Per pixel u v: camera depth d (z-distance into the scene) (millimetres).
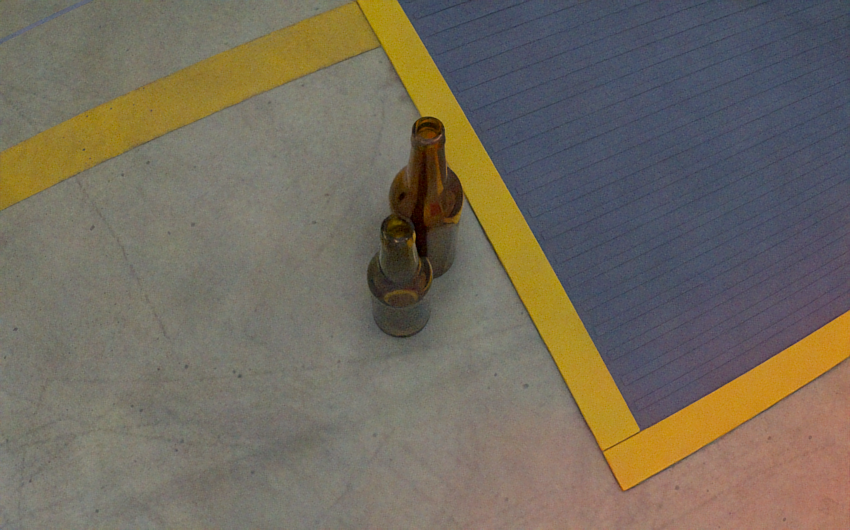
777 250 872
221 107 921
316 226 871
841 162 917
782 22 990
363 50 952
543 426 801
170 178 888
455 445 792
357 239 867
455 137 909
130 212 872
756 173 906
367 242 866
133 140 904
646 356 826
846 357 828
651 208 886
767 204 892
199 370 812
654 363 822
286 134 911
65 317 827
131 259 853
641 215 881
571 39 964
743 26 983
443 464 785
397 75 942
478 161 899
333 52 951
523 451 792
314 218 875
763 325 840
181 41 956
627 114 928
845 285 858
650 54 961
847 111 944
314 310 838
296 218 874
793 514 770
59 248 855
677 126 924
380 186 890
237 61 944
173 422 791
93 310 831
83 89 930
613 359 823
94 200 877
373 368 818
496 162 901
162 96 925
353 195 885
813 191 899
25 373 803
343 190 887
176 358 815
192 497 765
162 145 903
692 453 793
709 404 807
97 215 870
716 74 954
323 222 873
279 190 885
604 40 966
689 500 776
